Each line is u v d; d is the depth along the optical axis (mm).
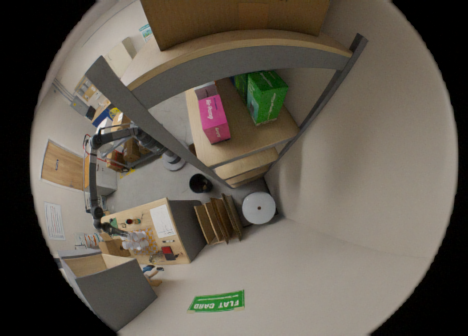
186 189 1793
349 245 320
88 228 829
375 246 187
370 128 202
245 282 397
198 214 1284
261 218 1129
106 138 564
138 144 1730
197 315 177
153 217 835
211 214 1352
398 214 122
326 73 268
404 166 113
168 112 2271
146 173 1861
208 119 406
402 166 119
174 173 1869
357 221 299
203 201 1742
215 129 417
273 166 1171
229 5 75
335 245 387
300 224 887
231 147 513
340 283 168
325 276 243
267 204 1171
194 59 110
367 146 229
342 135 316
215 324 137
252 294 297
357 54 127
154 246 747
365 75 150
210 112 415
